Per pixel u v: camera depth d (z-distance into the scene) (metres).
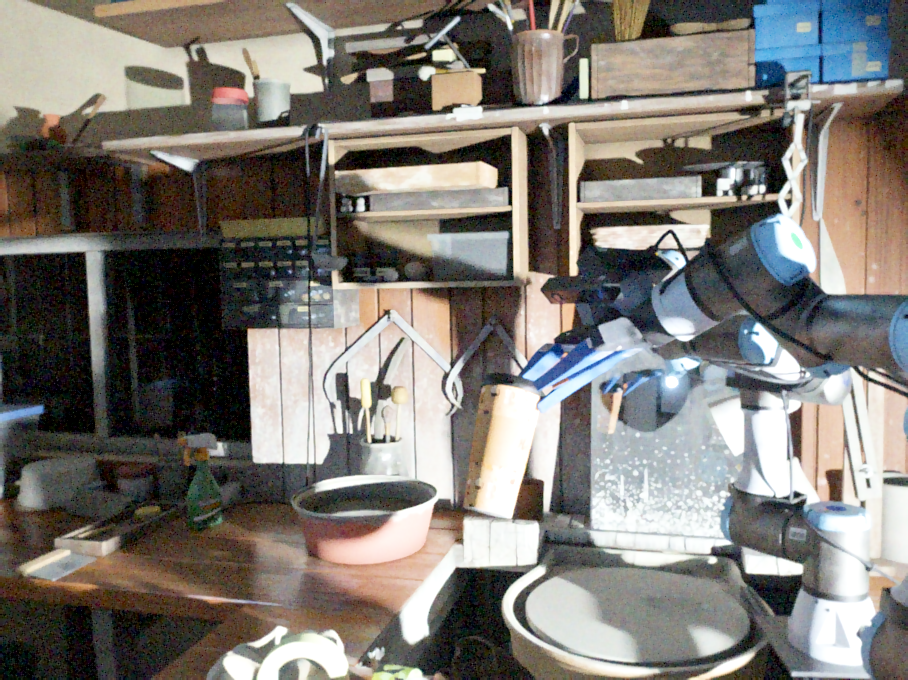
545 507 1.880
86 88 2.139
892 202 1.632
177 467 2.027
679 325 0.736
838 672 1.064
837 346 0.653
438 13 1.831
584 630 1.328
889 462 1.673
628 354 0.840
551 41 1.567
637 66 1.531
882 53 1.422
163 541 1.738
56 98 2.167
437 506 1.953
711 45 1.493
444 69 1.650
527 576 1.558
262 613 1.350
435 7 1.790
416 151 1.838
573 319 1.826
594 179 1.783
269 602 1.395
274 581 1.493
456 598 1.709
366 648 1.213
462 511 1.924
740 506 1.217
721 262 0.695
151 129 2.096
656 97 1.506
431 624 1.529
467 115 1.600
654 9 1.737
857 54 1.432
